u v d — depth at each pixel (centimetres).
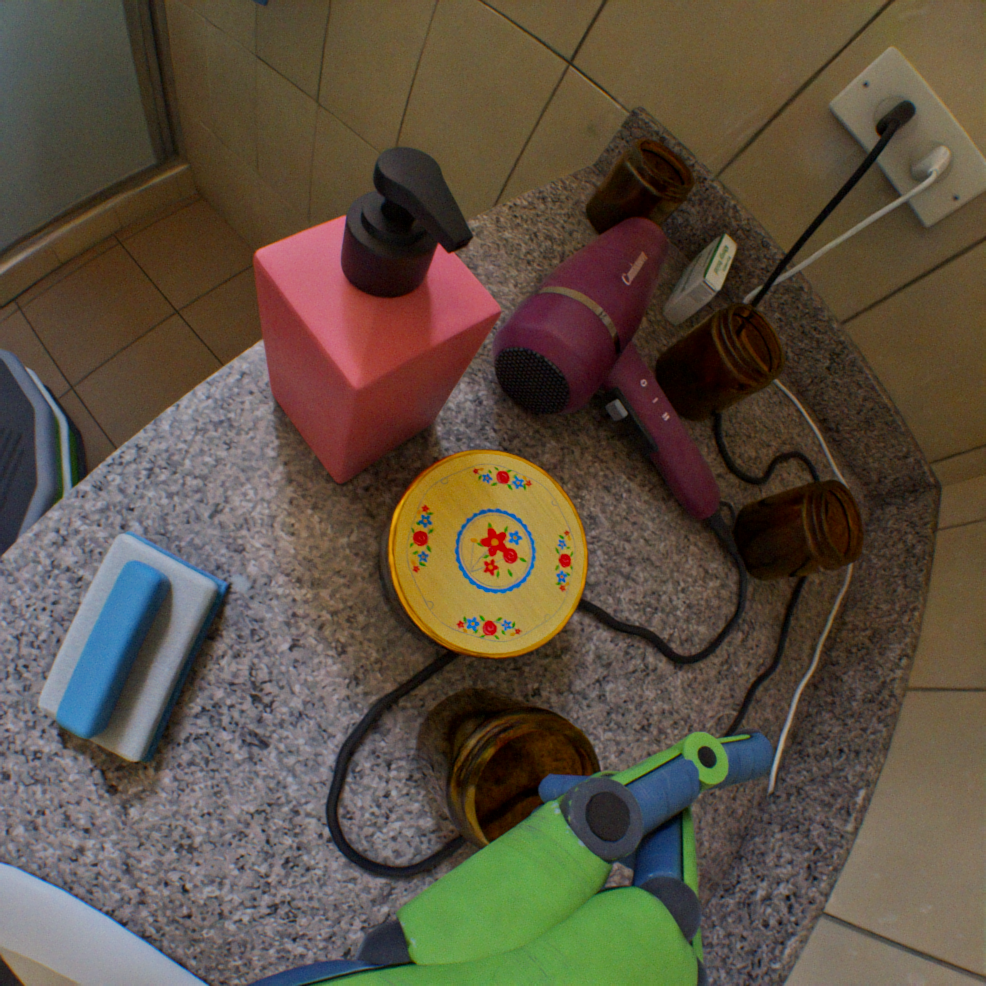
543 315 27.3
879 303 36.9
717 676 34.1
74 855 16.5
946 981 13.7
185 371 101.8
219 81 71.6
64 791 17.3
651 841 10.6
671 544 35.3
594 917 7.2
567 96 42.1
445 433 30.7
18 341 85.7
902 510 44.3
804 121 30.3
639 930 6.9
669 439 33.0
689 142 38.5
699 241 44.0
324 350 16.1
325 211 83.8
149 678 19.2
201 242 110.3
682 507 36.7
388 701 24.7
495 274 35.8
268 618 24.1
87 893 16.1
